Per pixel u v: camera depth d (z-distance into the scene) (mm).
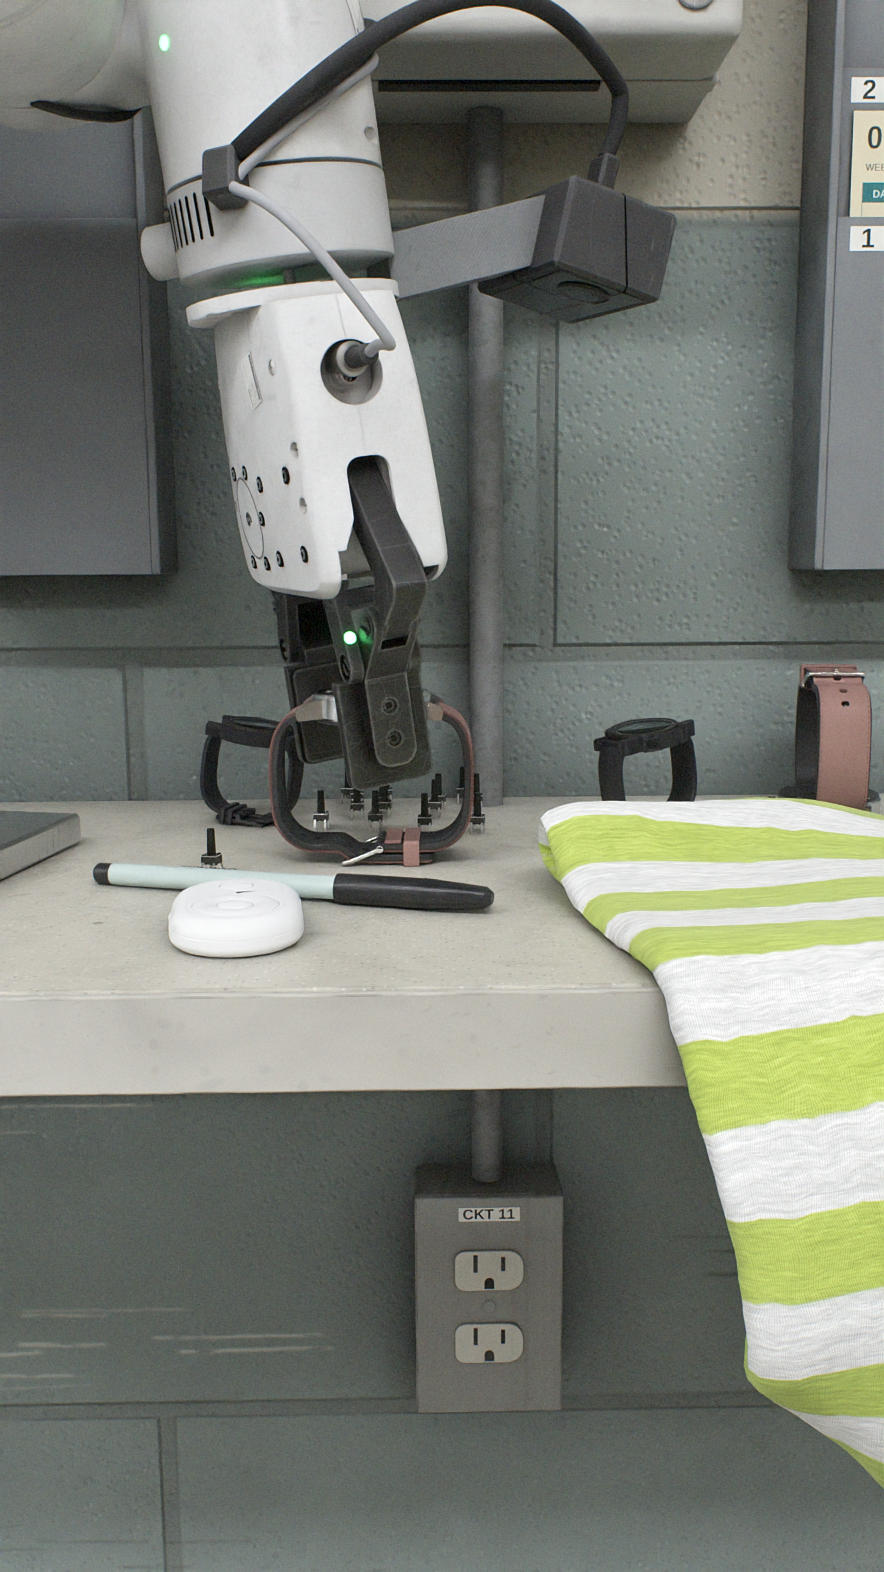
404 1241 701
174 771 657
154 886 479
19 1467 718
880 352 587
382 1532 729
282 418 443
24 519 592
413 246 476
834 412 591
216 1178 693
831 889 431
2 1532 725
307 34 423
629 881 440
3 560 595
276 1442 719
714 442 636
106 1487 721
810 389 605
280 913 404
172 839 566
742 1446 725
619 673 654
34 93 431
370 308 399
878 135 577
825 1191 340
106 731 653
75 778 657
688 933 378
